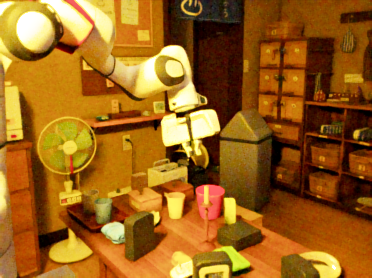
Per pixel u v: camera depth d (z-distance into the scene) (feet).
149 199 4.370
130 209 4.550
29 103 7.876
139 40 9.267
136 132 9.676
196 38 14.578
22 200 6.704
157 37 9.630
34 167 8.153
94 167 9.067
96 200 4.191
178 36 15.444
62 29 2.426
